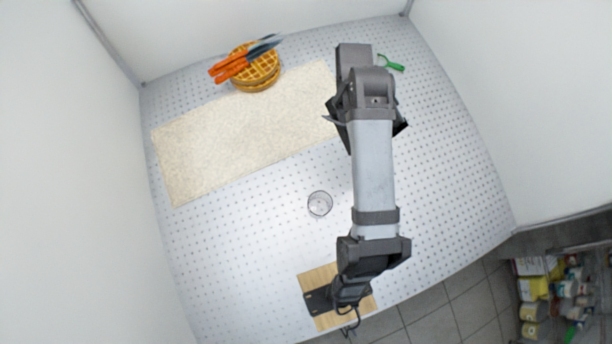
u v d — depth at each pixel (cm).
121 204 60.6
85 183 46.7
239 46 90.0
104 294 40.2
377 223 35.5
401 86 95.9
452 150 89.9
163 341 52.9
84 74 52.9
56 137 38.7
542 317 116.0
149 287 59.2
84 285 35.3
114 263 48.3
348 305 68.0
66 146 42.0
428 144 90.1
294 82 94.0
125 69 79.1
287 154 86.8
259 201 82.9
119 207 59.1
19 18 23.9
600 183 42.9
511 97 70.8
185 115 89.4
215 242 78.9
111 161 61.2
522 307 132.4
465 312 149.3
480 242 81.3
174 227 79.5
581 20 34.1
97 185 51.5
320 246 79.9
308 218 82.1
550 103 55.8
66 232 35.6
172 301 68.0
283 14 89.6
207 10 75.3
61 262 31.4
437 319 148.4
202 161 85.1
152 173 83.8
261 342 71.2
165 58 86.6
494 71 74.0
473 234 82.0
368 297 74.8
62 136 41.0
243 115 89.9
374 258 40.7
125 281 49.7
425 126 91.9
